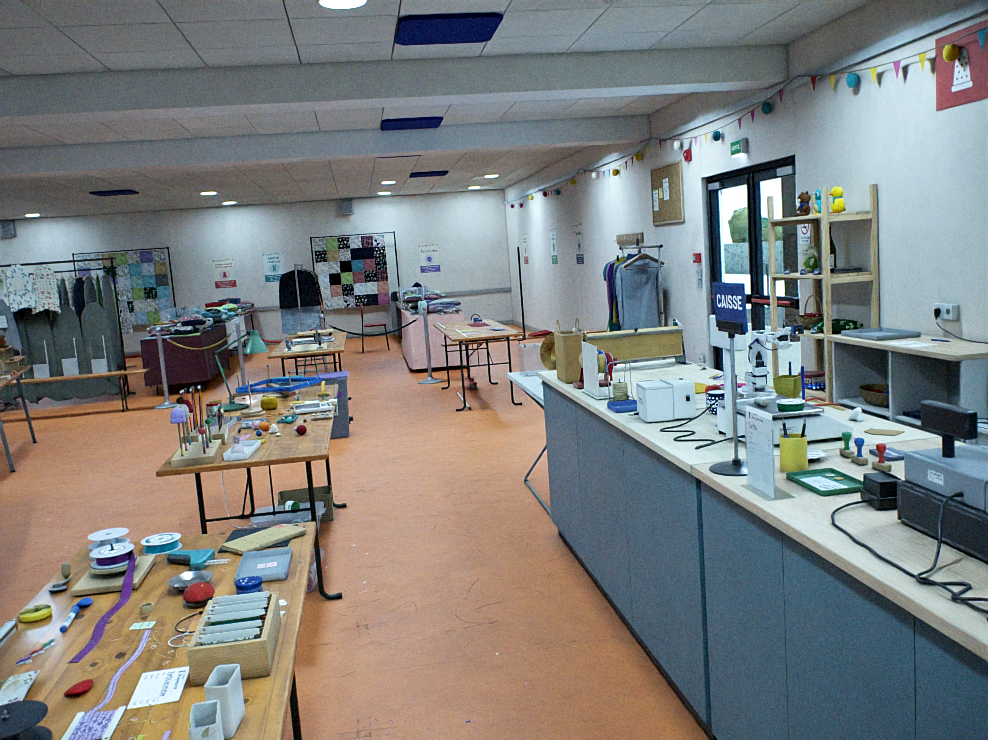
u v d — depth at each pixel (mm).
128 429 9276
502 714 2998
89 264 17434
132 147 8651
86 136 8181
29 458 8097
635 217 10186
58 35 4808
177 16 4618
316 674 3392
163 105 5790
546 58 6134
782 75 6407
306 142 8895
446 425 8210
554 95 6372
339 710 3105
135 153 8661
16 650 1945
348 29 5121
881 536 1858
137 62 5534
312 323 13216
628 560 3388
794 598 2031
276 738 1501
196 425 4273
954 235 4791
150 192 13946
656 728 2842
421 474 6415
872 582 1661
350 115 8093
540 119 9207
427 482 6174
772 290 6182
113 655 1882
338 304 18282
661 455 2881
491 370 11840
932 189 4937
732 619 2411
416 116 8425
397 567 4509
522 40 5699
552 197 14306
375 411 9266
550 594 4009
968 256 4696
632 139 9427
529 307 17140
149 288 17651
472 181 16356
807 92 6168
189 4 4429
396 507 5606
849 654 1808
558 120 9257
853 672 1799
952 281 4842
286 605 2091
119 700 1678
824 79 5936
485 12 4974
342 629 3793
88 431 9335
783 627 2101
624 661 3314
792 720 2099
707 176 8081
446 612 3893
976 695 1423
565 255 13782
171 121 7721
